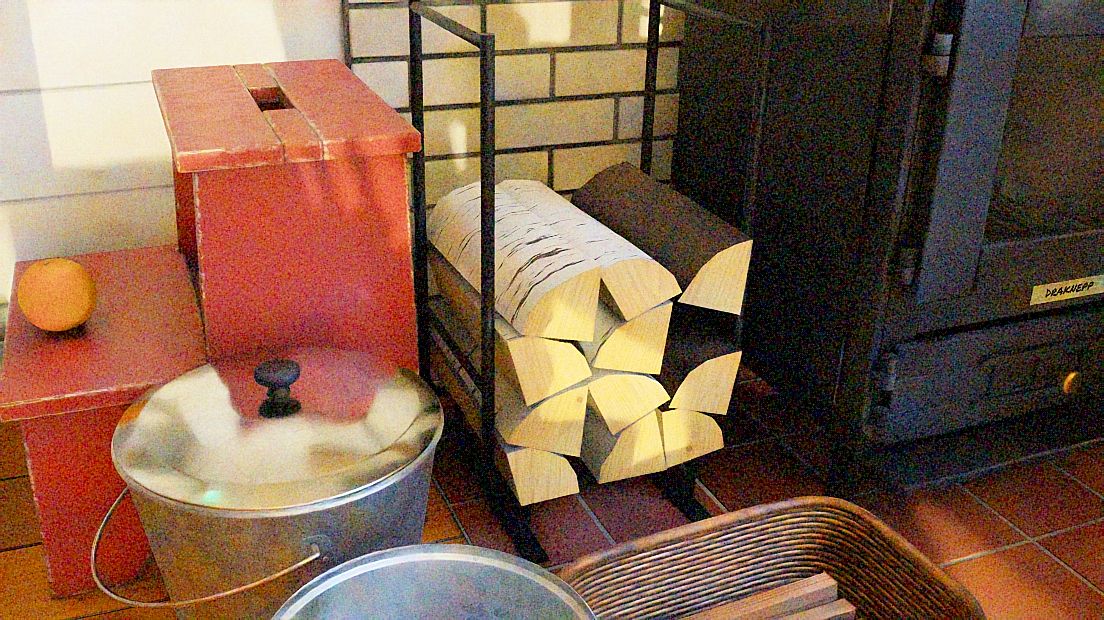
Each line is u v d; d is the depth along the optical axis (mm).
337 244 1052
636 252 1093
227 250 1012
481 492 1275
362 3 1413
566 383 1076
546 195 1248
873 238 1045
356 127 1029
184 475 831
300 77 1229
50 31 1299
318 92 1161
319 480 832
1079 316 1152
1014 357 1123
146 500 844
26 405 975
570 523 1222
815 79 1087
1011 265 1065
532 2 1498
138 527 1088
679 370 1161
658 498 1272
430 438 907
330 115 1070
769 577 1075
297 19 1407
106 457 1045
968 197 1006
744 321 1176
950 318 1098
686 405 1164
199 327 1125
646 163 1328
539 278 1050
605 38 1557
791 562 1079
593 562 971
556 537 1197
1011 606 1103
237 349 1054
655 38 1265
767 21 1049
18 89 1311
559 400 1083
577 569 959
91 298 1099
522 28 1503
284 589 859
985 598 1114
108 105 1358
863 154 1033
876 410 1085
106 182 1394
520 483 1104
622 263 1056
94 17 1312
